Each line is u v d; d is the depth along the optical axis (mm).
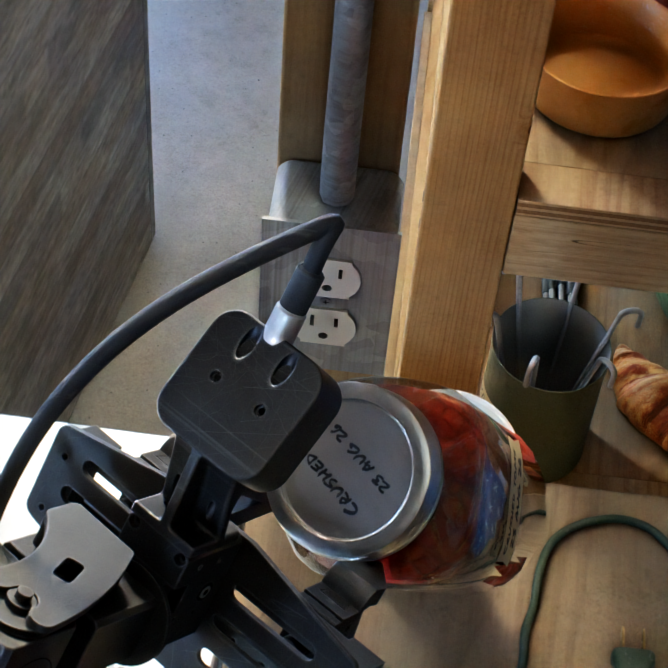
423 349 1266
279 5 2682
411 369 1287
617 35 1232
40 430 525
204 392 541
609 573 999
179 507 548
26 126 1687
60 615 498
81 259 2005
